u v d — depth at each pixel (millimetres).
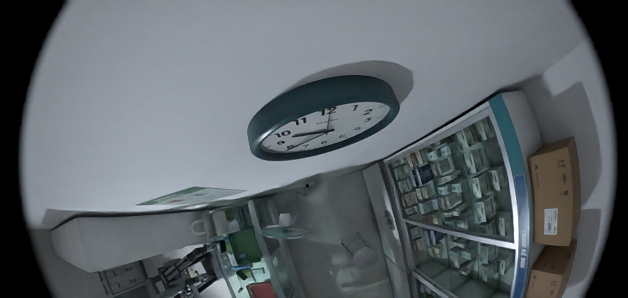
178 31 89
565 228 155
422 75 270
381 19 139
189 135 250
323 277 2309
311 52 171
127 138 172
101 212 478
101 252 405
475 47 188
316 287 2280
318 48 168
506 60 224
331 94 221
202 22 93
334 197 2507
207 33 105
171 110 175
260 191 1504
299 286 2102
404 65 231
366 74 239
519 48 169
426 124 706
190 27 92
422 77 278
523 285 285
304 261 2351
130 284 1696
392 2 117
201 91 170
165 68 115
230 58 143
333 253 2373
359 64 212
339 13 126
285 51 160
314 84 224
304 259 2356
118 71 82
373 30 154
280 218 1465
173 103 165
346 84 226
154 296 913
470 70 269
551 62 187
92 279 832
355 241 2403
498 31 138
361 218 2458
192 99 175
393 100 266
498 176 623
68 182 133
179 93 156
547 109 319
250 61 157
